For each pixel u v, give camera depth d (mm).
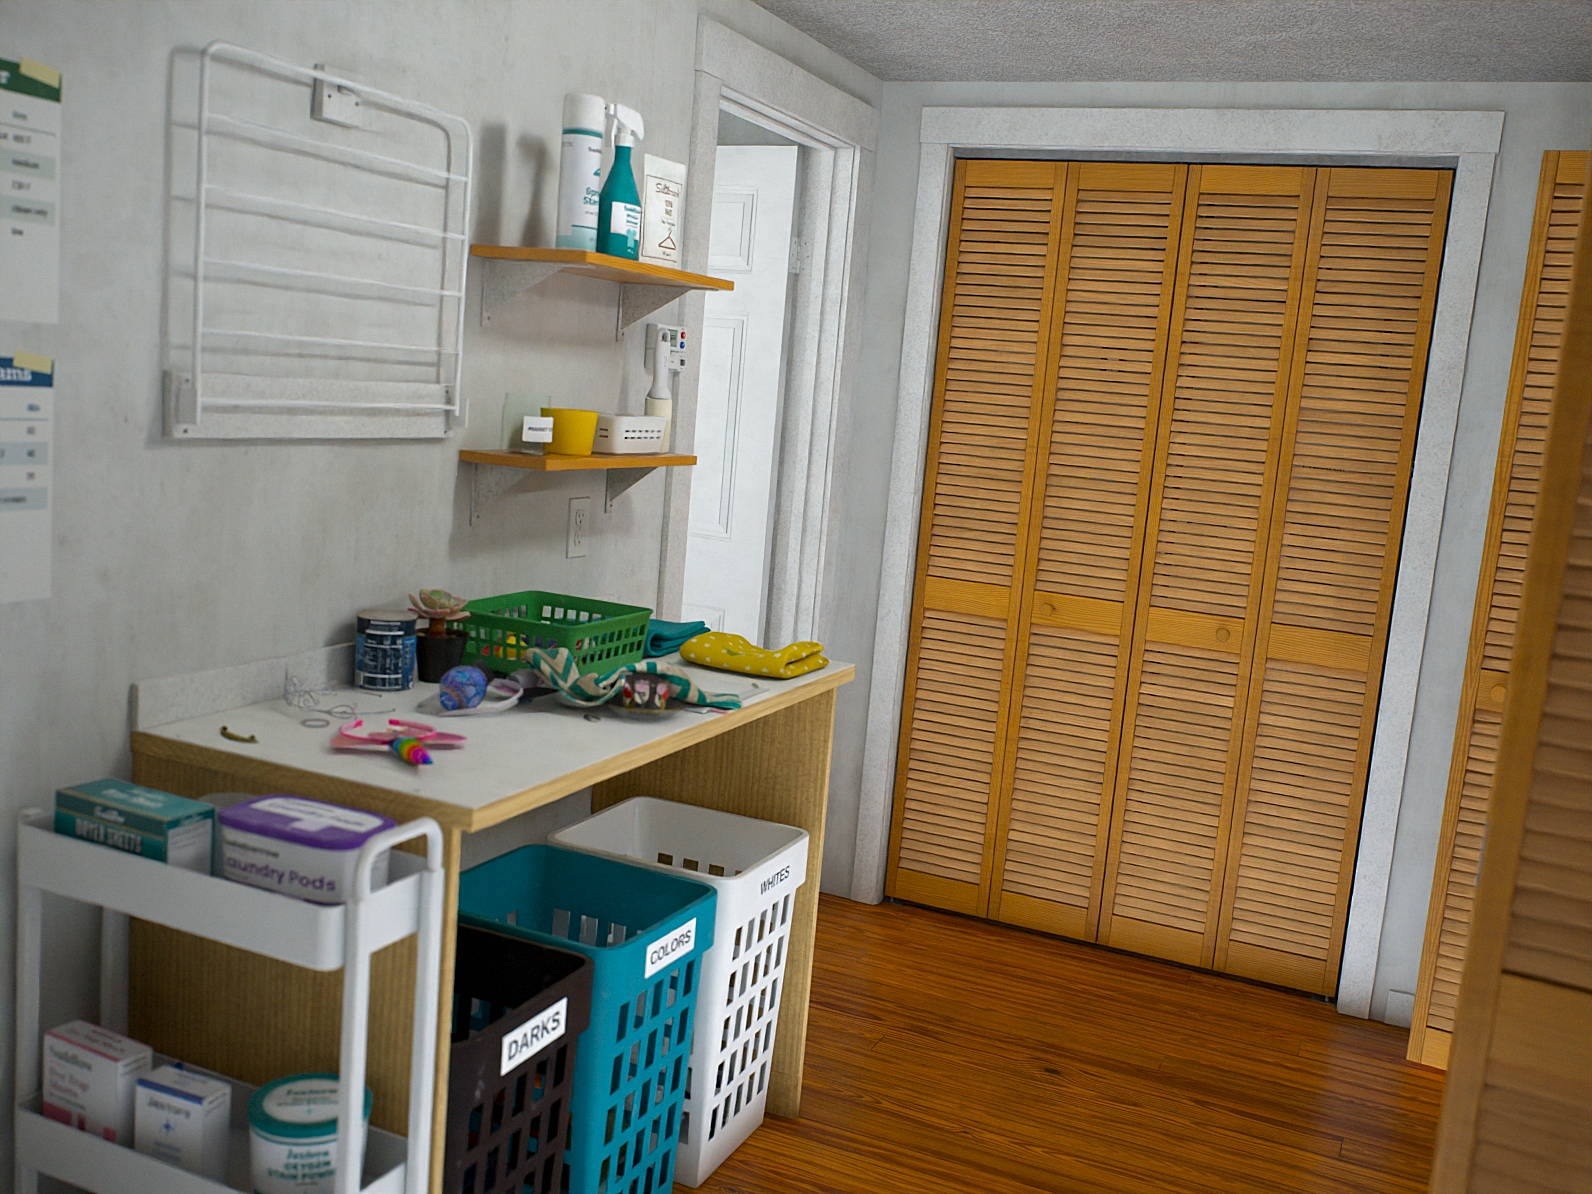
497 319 2515
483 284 2462
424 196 2301
